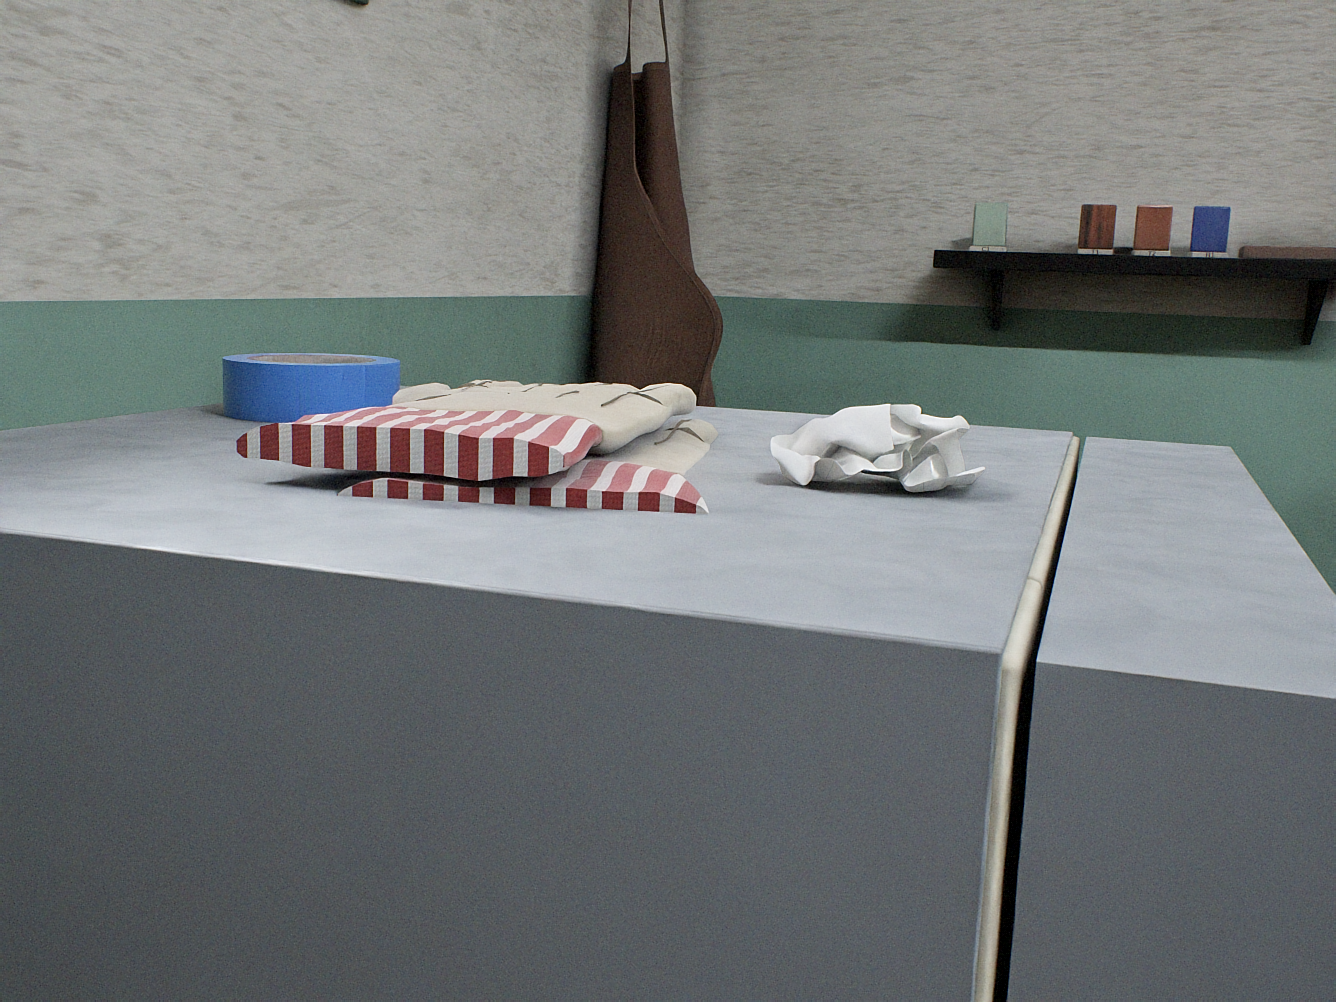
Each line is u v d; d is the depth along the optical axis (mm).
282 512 407
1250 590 356
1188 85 1633
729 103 1822
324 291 1054
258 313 975
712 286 1869
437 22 1185
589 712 316
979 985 296
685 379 1498
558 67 1440
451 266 1250
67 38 779
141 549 352
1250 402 1664
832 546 385
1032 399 1750
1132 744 278
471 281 1291
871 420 489
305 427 445
